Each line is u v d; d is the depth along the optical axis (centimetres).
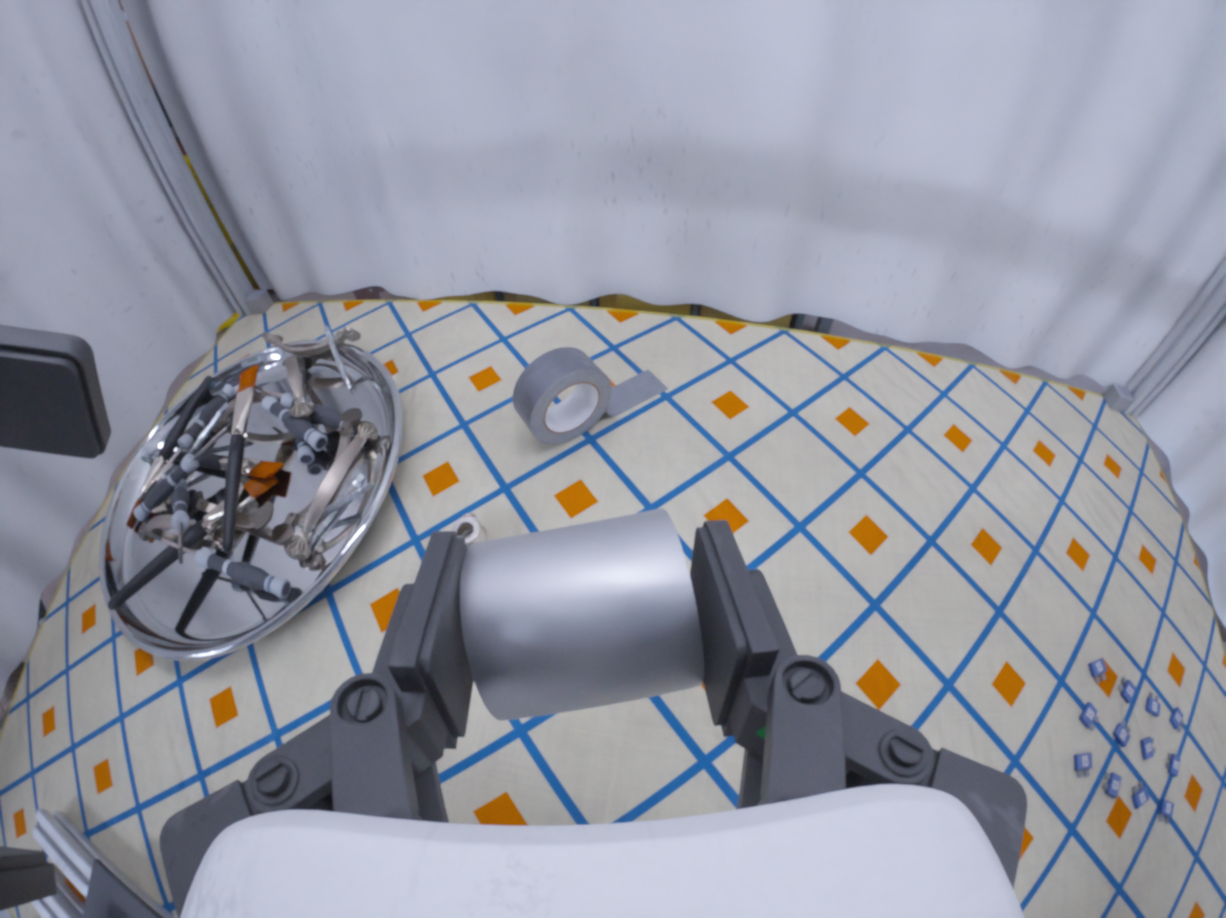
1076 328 40.9
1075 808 20.5
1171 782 18.8
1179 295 31.4
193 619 31.3
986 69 24.9
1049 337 43.3
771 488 38.7
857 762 6.3
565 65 32.7
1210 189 21.8
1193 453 33.5
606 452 41.4
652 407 44.3
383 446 42.2
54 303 30.2
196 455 38.0
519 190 44.2
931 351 154.0
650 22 29.6
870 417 42.9
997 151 29.6
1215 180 20.8
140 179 37.6
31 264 26.3
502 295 90.5
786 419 43.0
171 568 34.1
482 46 32.4
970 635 30.0
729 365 47.3
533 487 39.6
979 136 29.5
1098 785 21.0
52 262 29.1
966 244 38.1
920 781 5.8
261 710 28.2
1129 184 25.6
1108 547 32.7
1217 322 27.7
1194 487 32.7
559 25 29.8
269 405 40.9
